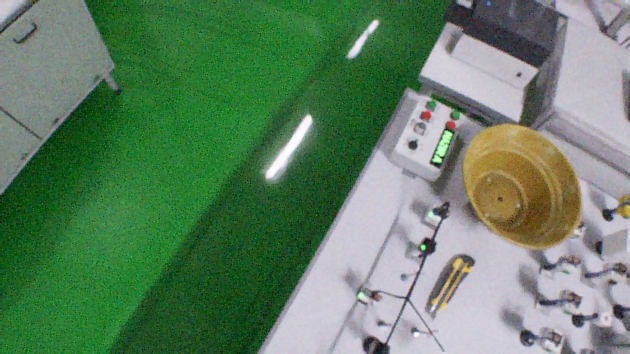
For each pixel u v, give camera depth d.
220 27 2.300
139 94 2.054
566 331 0.714
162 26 2.304
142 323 1.515
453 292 0.738
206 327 1.521
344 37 2.279
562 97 0.876
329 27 2.316
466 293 0.754
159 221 1.724
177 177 1.828
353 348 0.704
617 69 0.938
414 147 0.829
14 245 1.638
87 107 2.011
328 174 1.855
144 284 1.591
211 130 1.954
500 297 0.750
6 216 1.703
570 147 0.969
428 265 0.780
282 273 1.634
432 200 0.848
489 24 0.882
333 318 0.729
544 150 0.795
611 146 0.855
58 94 1.549
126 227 1.705
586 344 0.700
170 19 2.333
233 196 1.791
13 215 1.707
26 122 1.441
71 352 1.439
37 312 1.504
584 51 0.961
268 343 0.705
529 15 0.892
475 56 0.994
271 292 1.596
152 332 1.501
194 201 1.774
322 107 2.034
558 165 0.778
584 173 1.016
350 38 2.276
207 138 1.931
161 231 1.703
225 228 1.719
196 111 2.006
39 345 1.440
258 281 1.615
